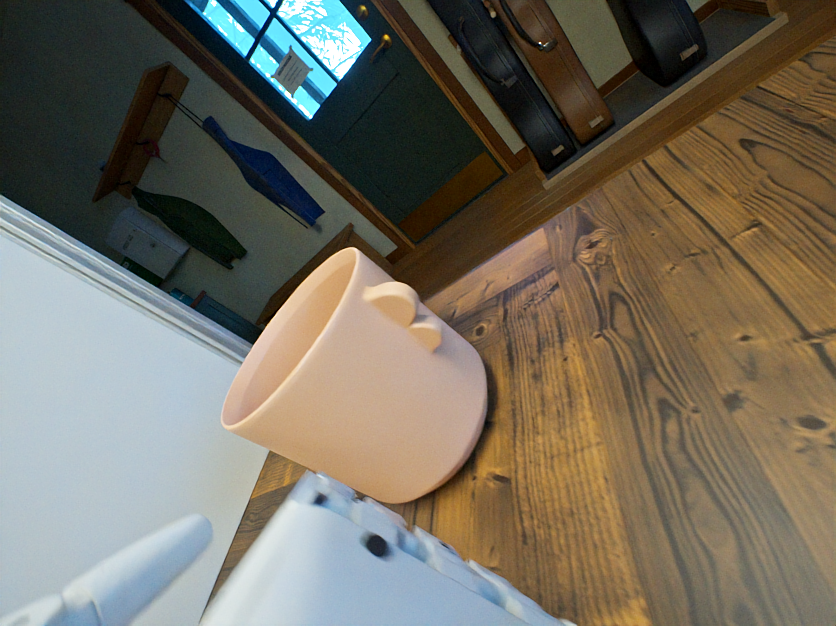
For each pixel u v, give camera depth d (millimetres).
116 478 420
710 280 227
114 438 435
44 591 347
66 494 386
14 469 368
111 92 2214
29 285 443
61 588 355
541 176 1883
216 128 2184
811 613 130
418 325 232
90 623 73
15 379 398
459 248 2214
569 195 1714
